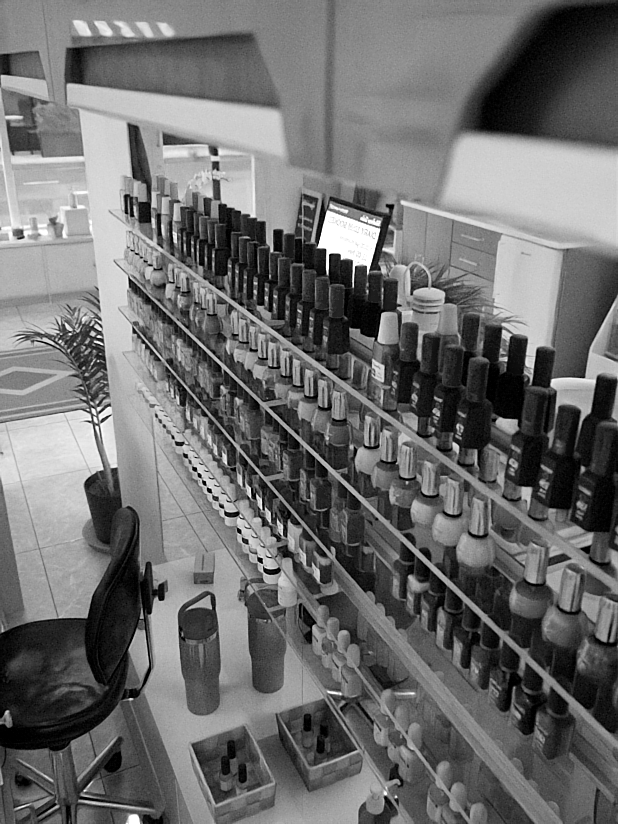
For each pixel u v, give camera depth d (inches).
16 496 136.65
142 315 71.92
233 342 49.47
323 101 9.97
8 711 56.48
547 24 7.11
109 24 19.50
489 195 7.41
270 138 11.83
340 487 38.65
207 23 13.26
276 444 45.18
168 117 16.47
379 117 8.83
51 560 119.11
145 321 71.16
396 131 8.56
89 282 249.00
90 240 244.03
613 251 6.13
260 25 11.32
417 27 7.89
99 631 58.65
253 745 63.47
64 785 73.21
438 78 7.72
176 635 78.89
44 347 207.85
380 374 32.38
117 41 19.06
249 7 11.57
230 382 51.54
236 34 13.77
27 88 35.89
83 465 147.32
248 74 13.59
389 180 8.86
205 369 56.07
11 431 160.77
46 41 28.54
